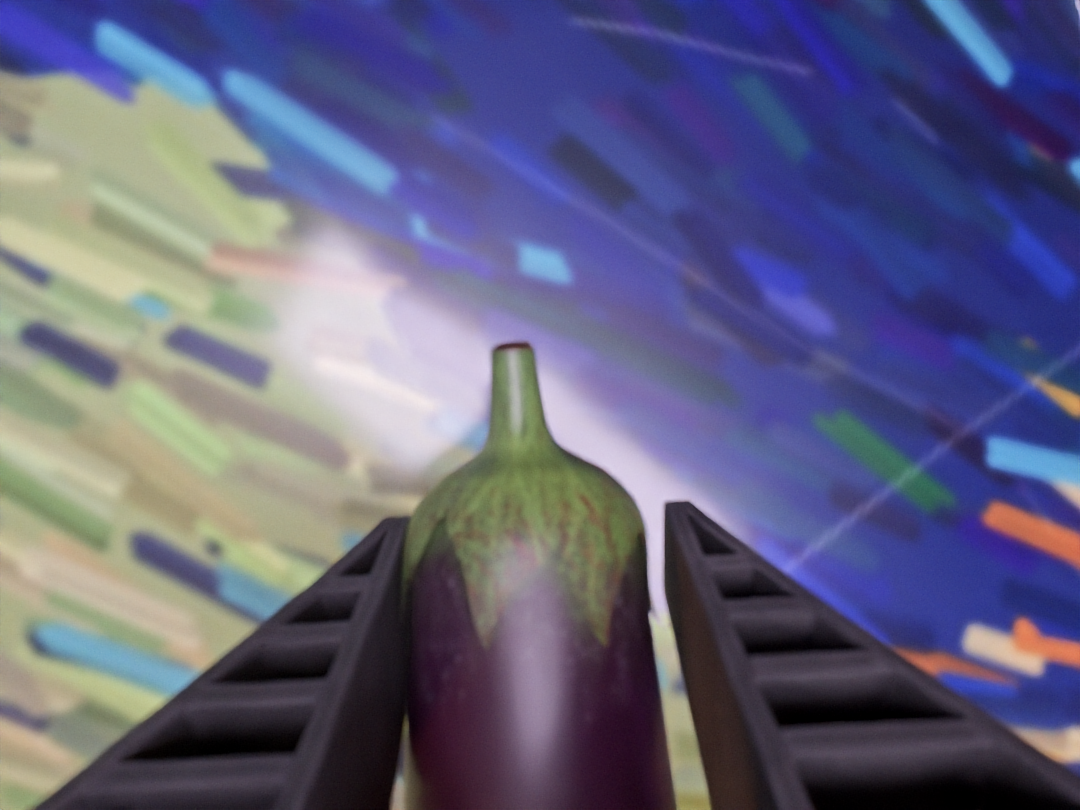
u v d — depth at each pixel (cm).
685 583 9.0
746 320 21.7
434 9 21.2
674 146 21.6
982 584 22.0
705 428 21.5
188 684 7.2
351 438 20.7
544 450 9.4
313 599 8.7
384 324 20.9
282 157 20.8
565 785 7.9
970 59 22.4
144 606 20.2
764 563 8.7
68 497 20.1
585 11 21.6
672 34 21.7
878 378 21.9
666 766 8.9
